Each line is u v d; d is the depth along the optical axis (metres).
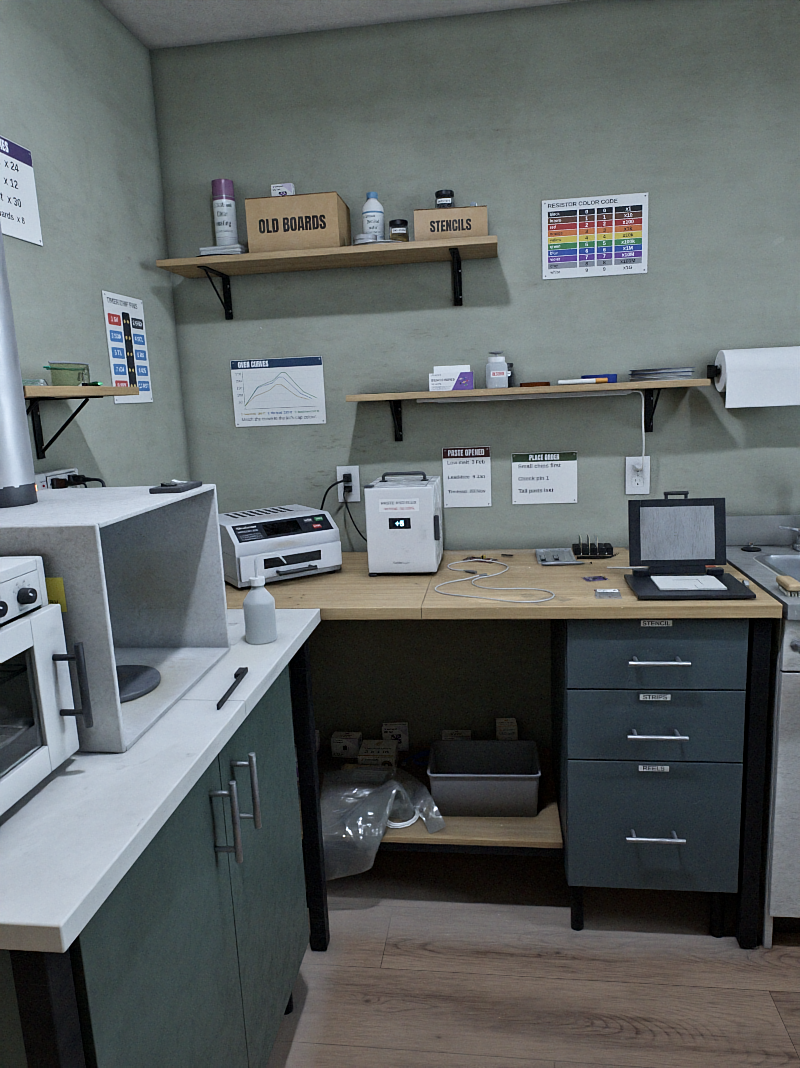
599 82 2.070
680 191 2.096
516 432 2.278
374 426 2.330
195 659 1.432
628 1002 1.695
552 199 2.142
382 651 2.466
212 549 1.458
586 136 2.100
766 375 2.034
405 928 1.962
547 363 2.228
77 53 1.825
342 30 2.129
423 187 2.180
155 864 0.972
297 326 2.302
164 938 0.993
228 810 1.230
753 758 1.740
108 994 0.852
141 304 2.120
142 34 2.112
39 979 0.750
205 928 1.127
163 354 2.260
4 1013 0.827
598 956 1.836
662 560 1.872
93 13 1.902
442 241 1.983
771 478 2.209
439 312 2.240
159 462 2.218
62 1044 0.770
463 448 2.304
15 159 1.575
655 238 2.127
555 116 2.100
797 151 2.040
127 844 0.853
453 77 2.115
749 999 1.688
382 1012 1.698
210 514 1.445
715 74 2.031
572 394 2.066
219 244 2.196
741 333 2.145
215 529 1.450
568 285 2.180
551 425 2.261
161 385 2.242
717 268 2.121
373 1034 1.641
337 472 2.367
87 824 0.895
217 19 2.048
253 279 2.292
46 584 1.038
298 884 1.629
